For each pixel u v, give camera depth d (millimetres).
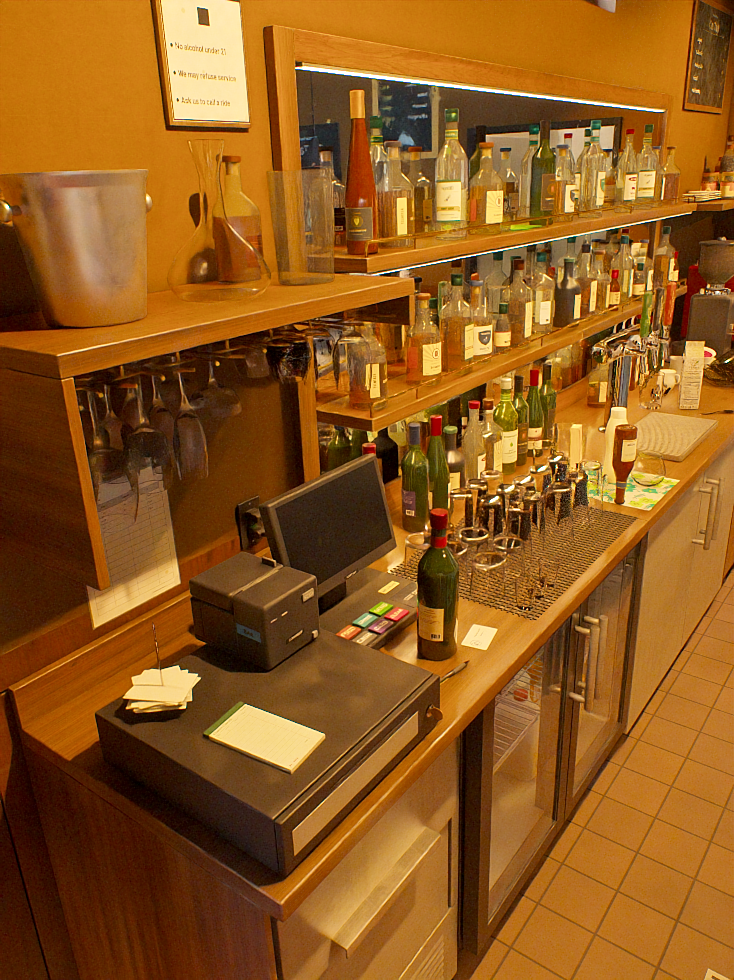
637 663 2517
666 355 2818
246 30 1538
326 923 1303
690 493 2641
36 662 1438
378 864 1412
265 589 1383
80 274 1090
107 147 1348
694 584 2991
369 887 1402
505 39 2306
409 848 1498
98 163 1340
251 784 1120
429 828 1559
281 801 1087
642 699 2673
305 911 1241
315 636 1450
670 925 2008
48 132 1260
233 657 1422
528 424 2554
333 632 1630
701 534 2913
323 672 1368
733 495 3271
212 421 1670
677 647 2968
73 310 1113
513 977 1894
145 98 1388
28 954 1556
